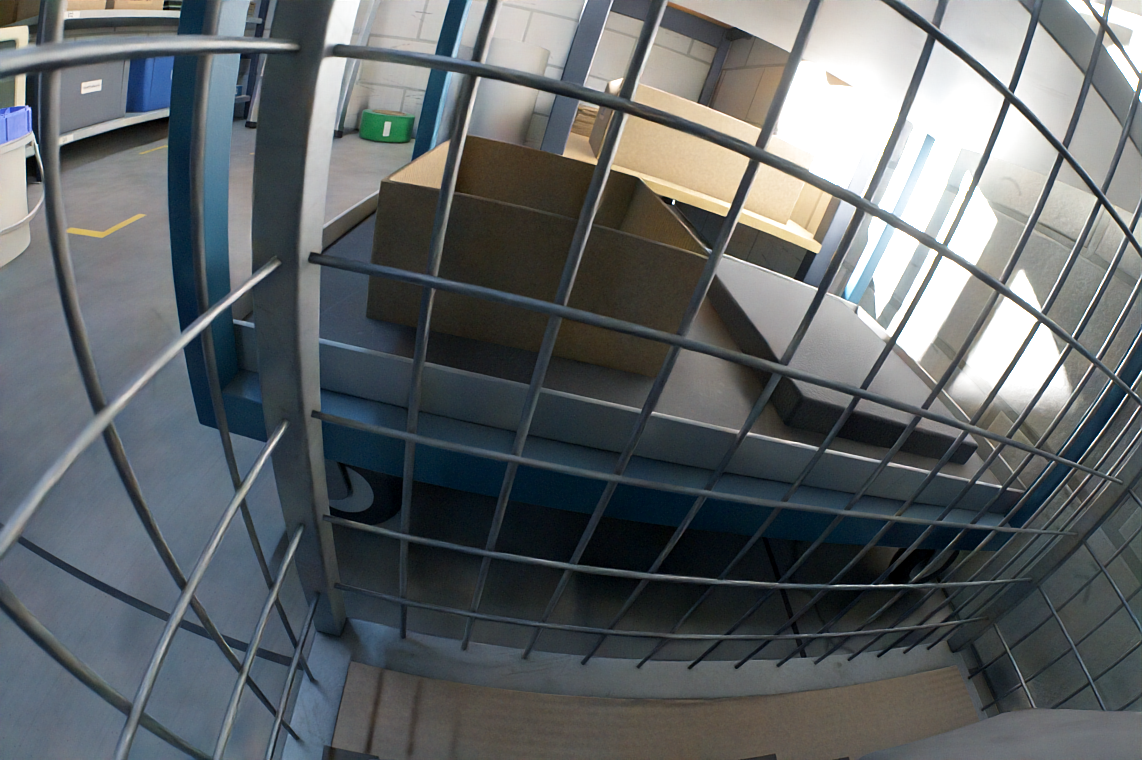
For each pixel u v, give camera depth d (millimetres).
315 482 158
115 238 600
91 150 990
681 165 826
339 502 346
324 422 246
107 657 191
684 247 361
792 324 482
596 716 227
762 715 245
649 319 331
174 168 158
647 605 391
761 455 303
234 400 236
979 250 529
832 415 355
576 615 365
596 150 845
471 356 313
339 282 344
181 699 200
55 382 335
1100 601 270
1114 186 244
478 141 510
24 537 210
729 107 1612
